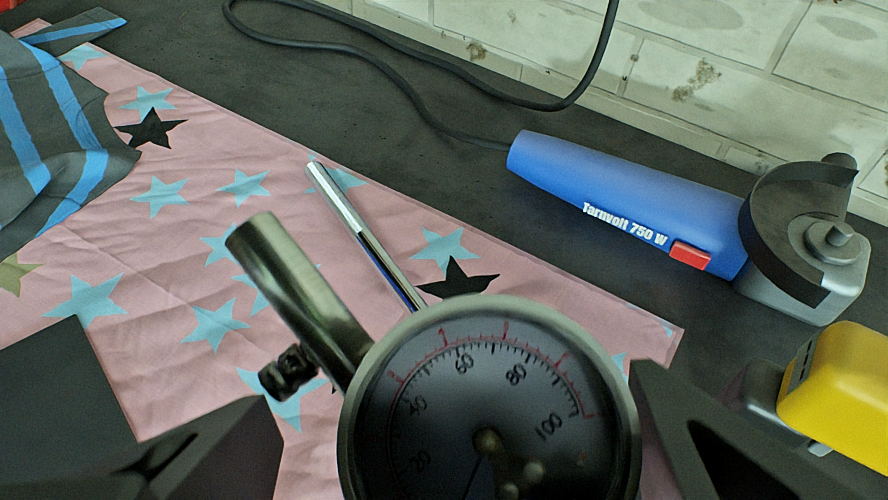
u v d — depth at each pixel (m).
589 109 0.602
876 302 0.474
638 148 0.570
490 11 0.623
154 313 0.440
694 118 0.584
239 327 0.433
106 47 0.632
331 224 0.498
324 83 0.610
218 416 0.114
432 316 0.112
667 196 0.461
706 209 0.451
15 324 0.431
